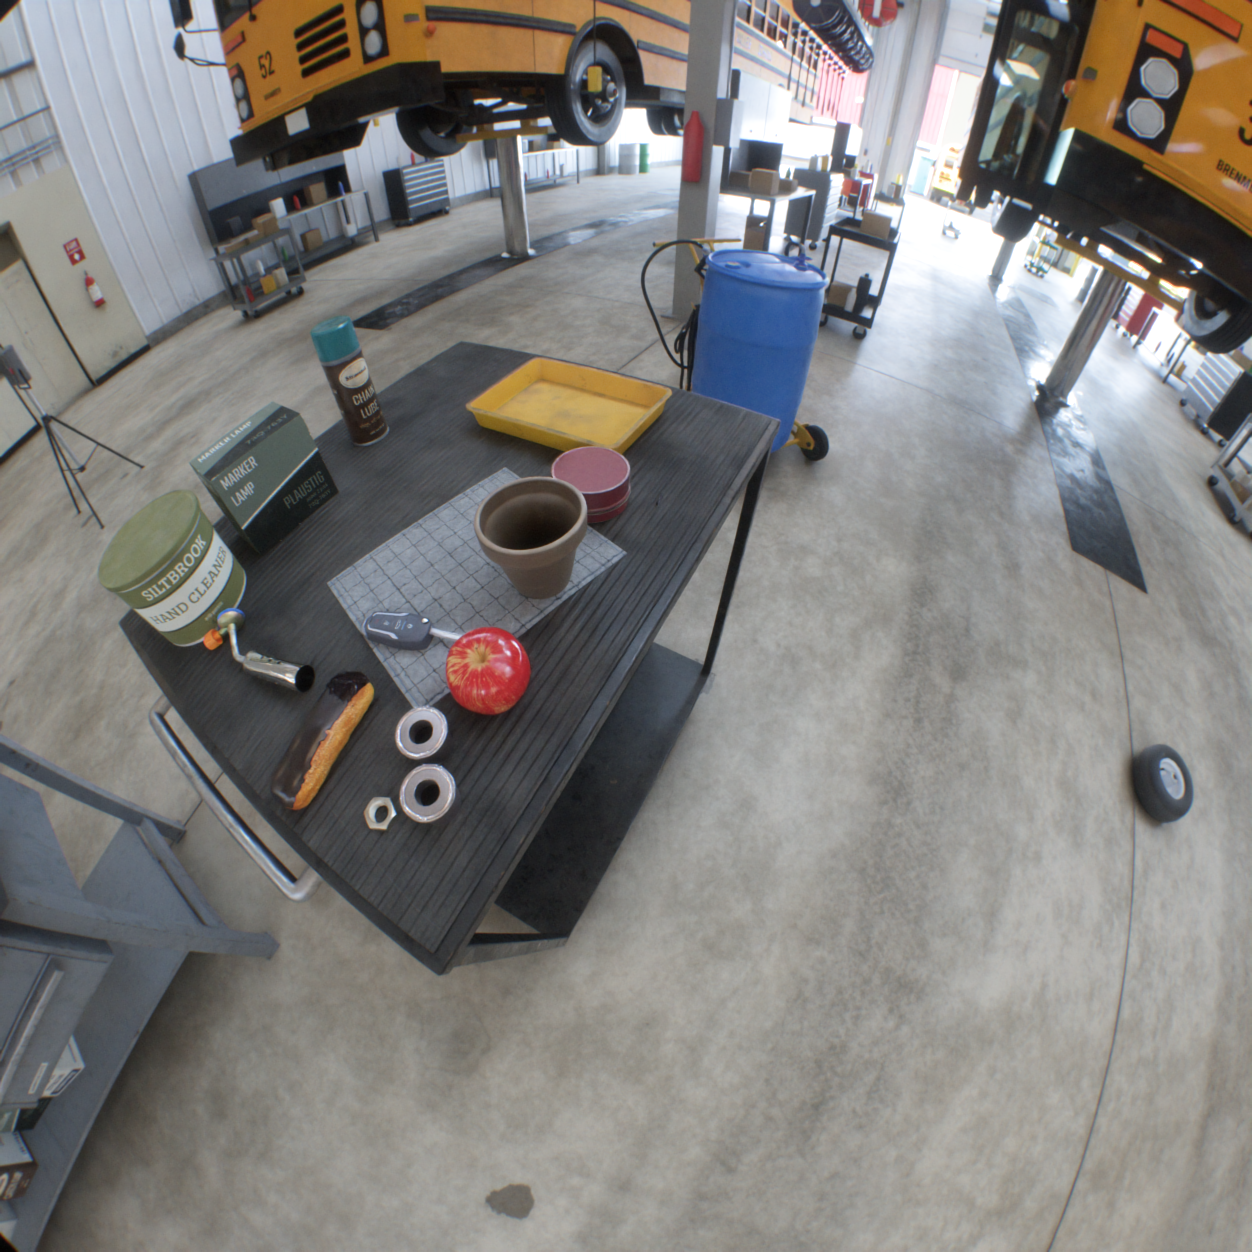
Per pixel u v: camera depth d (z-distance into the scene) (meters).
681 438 0.710
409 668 0.471
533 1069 0.935
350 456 0.686
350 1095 0.829
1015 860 1.229
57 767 0.739
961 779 1.396
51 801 1.114
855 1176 0.748
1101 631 1.772
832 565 1.911
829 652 1.671
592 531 0.587
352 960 1.046
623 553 0.567
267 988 0.956
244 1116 0.720
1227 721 1.474
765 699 1.562
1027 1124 0.750
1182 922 1.007
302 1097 0.797
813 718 1.525
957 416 2.771
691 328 2.101
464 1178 0.742
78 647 1.541
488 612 0.514
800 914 1.181
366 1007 0.978
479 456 0.677
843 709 1.545
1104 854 1.203
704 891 1.221
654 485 0.643
